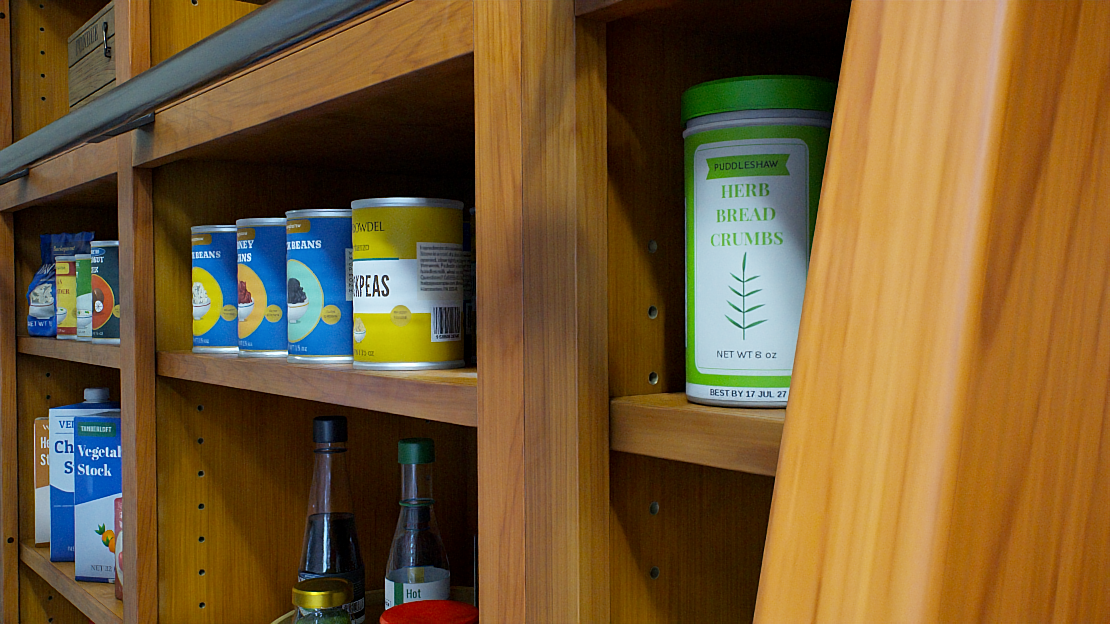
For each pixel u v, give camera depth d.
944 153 0.104
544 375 0.486
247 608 1.060
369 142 0.916
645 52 0.519
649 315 0.521
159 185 1.006
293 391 0.758
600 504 0.477
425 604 0.725
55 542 1.368
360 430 1.133
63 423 1.365
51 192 1.218
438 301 0.710
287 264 0.805
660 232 0.526
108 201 1.447
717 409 0.447
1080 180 0.111
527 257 0.495
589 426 0.472
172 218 1.013
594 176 0.473
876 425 0.103
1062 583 0.109
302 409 1.094
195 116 0.843
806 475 0.108
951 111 0.104
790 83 0.441
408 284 0.701
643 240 0.519
